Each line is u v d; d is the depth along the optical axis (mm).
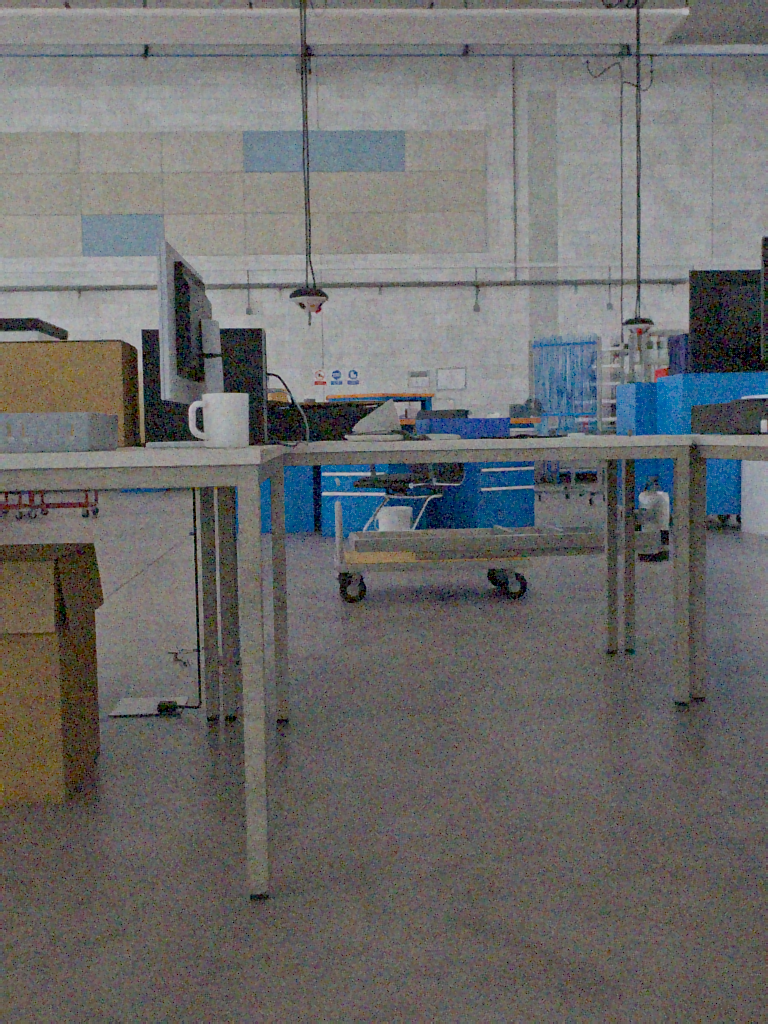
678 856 2027
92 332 16830
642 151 17072
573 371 12896
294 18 13442
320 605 5104
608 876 1942
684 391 8341
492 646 4050
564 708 3125
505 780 2488
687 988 1548
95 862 2050
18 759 2368
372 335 17049
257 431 2805
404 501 8535
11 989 1580
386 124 16847
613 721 2976
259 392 2798
